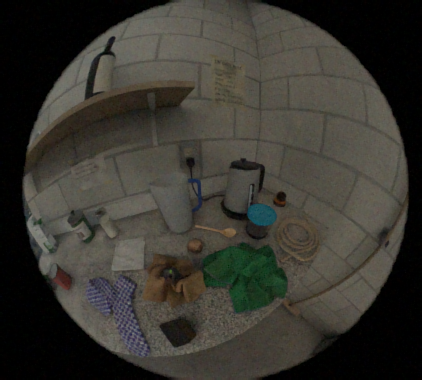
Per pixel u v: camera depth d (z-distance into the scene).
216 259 0.266
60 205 0.197
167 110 0.363
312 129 0.344
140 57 0.168
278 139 0.530
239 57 0.331
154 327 0.103
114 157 0.334
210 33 0.189
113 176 0.360
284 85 0.354
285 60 0.250
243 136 0.595
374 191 0.131
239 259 0.270
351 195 0.242
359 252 0.169
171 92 0.215
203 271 0.266
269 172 0.653
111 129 0.279
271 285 0.198
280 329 0.345
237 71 0.379
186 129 0.441
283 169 0.557
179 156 0.457
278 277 0.194
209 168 0.587
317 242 0.305
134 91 0.147
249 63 0.369
